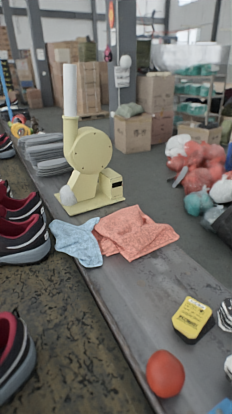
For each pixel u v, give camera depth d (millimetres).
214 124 3800
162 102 4113
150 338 490
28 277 642
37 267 674
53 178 1221
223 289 593
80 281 626
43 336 499
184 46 8345
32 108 8671
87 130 872
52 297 584
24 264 672
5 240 632
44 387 419
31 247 650
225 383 418
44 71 8518
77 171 940
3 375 372
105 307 543
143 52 5956
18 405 397
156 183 2904
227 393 405
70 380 427
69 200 936
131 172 3226
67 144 865
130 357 447
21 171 1315
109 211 927
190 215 2266
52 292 597
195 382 420
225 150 3952
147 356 460
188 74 4290
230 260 1733
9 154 1485
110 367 444
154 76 3952
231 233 1709
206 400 397
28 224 705
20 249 647
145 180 2988
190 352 464
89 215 906
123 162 3572
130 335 496
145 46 5890
